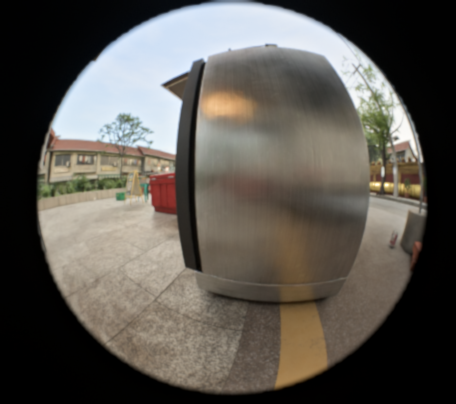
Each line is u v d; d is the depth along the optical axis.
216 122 0.253
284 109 0.207
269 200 0.241
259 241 0.256
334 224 0.203
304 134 0.204
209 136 0.262
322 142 0.194
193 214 0.309
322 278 0.217
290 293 0.246
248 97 0.224
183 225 0.308
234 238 0.272
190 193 0.301
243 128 0.238
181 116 0.278
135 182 2.279
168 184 1.393
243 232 0.264
